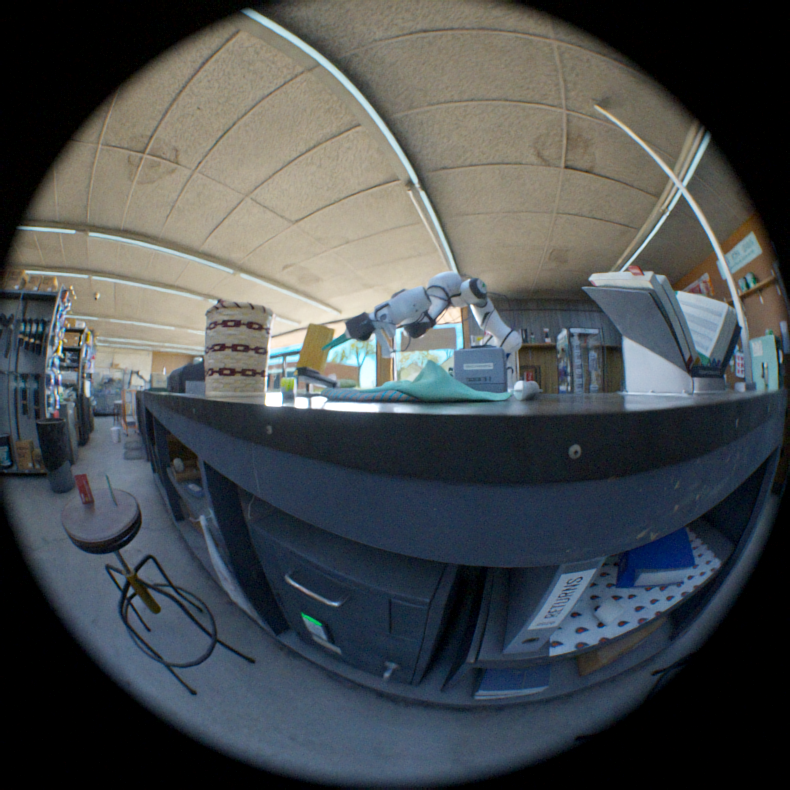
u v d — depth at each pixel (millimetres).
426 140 819
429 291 881
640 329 271
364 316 670
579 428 118
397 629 232
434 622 208
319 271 2737
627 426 99
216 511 376
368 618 255
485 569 527
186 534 775
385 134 749
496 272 2666
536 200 1187
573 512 117
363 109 523
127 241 678
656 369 263
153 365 5647
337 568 290
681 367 159
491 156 863
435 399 301
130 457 1538
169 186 547
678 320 138
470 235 1936
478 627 262
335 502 205
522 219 1504
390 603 248
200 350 6881
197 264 1854
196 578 535
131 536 156
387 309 668
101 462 940
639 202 483
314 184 1213
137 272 1315
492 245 2055
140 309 2274
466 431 152
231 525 405
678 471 63
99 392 2804
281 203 1355
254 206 1288
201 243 1509
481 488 151
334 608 287
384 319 646
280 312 4206
